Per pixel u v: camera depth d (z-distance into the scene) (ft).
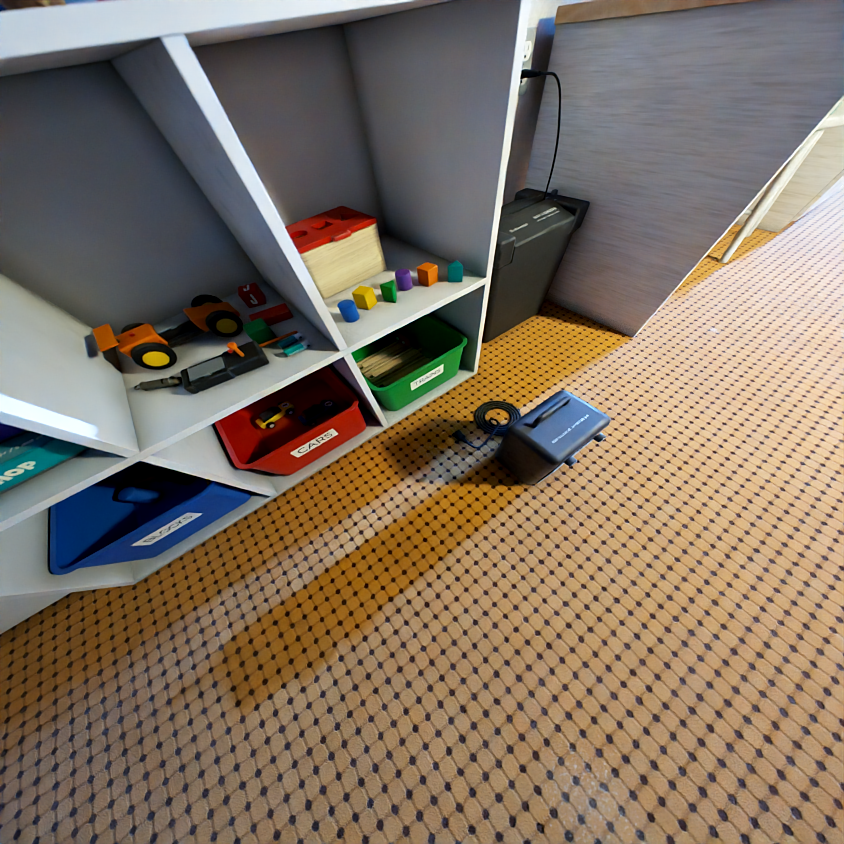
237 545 2.227
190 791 1.500
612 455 2.357
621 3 1.749
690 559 1.882
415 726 1.558
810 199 3.680
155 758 1.584
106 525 2.122
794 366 2.696
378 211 2.334
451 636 1.770
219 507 2.172
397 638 1.790
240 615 1.947
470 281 1.929
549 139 2.514
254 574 2.091
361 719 1.595
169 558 2.172
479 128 1.323
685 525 2.002
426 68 1.328
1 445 1.254
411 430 2.698
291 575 2.063
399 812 1.393
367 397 2.145
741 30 1.534
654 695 1.539
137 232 1.620
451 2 1.095
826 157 3.409
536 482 2.169
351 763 1.502
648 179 2.197
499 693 1.601
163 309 1.958
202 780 1.519
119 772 1.566
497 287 2.560
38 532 1.820
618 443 2.414
